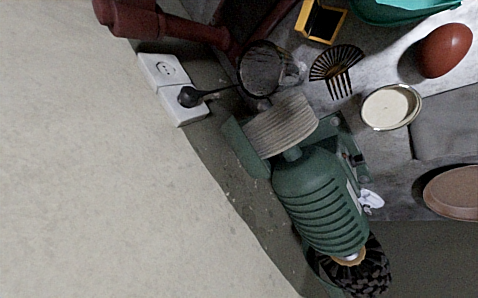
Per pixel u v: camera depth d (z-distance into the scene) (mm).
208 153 306
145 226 185
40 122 146
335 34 237
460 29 142
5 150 121
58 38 183
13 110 133
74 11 209
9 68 139
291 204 203
